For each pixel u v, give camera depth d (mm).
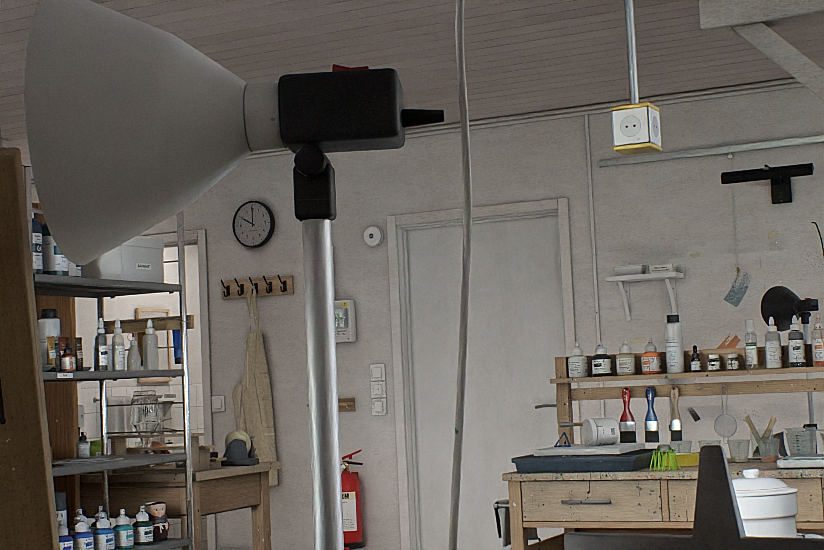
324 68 5779
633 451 4857
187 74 951
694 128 6591
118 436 5151
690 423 6527
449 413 7156
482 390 7082
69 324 5188
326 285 971
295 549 7423
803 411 6304
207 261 7764
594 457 4515
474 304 7126
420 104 6622
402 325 7213
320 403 962
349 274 7365
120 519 4645
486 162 7052
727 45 5695
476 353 7107
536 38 5431
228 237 7711
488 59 5751
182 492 5013
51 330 4728
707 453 642
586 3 4950
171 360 9223
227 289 7672
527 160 6955
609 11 5074
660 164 6654
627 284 6692
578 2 4932
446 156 7152
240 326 7647
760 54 5889
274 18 4960
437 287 7222
